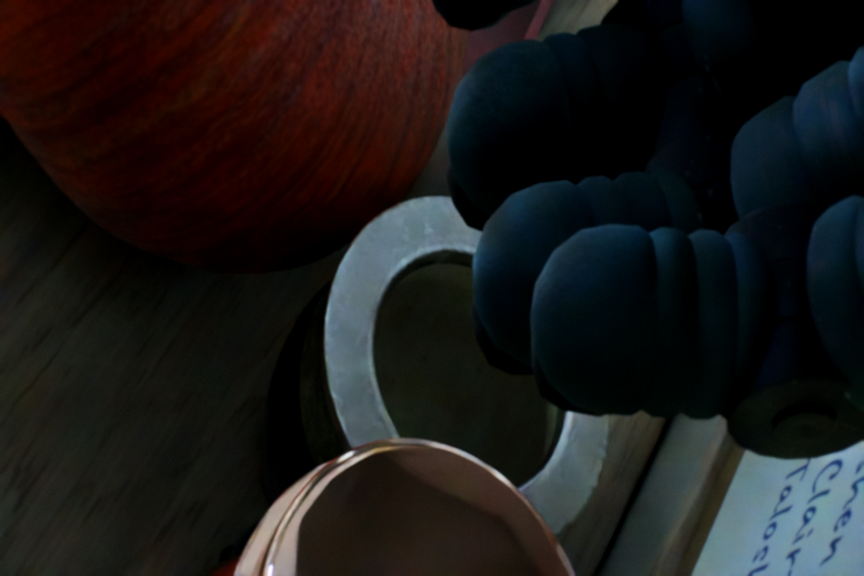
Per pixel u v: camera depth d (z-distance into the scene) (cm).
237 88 47.6
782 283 14.9
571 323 14.8
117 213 50.8
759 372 14.7
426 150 53.9
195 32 46.9
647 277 14.7
